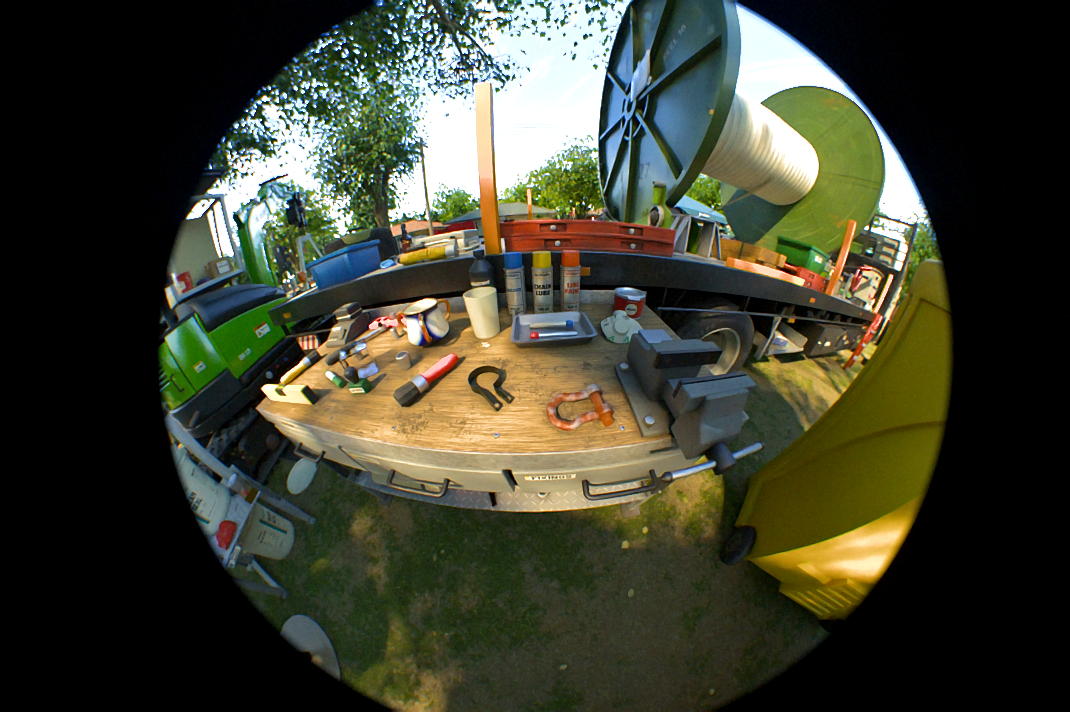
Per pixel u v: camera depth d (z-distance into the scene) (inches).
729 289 27.77
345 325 20.93
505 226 25.51
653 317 24.97
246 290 18.77
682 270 26.05
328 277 25.68
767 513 17.42
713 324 34.32
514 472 11.84
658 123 31.02
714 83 11.81
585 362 17.31
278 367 29.80
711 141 19.47
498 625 13.60
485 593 17.76
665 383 11.77
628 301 22.88
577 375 15.95
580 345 19.51
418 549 21.50
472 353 18.58
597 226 25.87
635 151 46.25
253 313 21.49
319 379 14.44
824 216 30.49
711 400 7.25
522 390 14.63
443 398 13.75
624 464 12.13
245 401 18.18
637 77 25.88
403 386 12.69
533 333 19.45
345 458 12.49
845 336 41.87
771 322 35.98
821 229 33.79
